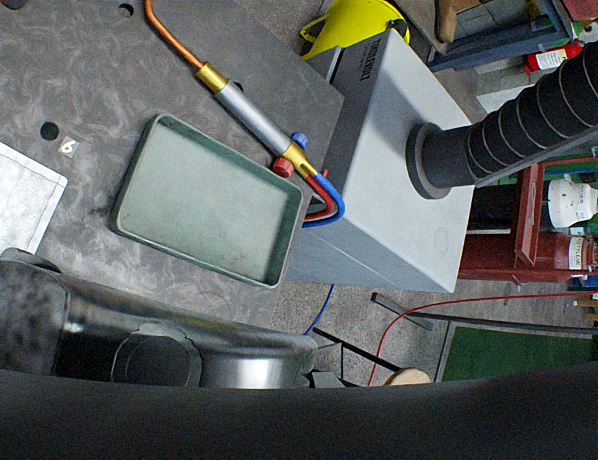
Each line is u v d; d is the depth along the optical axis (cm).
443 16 199.9
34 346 5.5
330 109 56.4
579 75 45.4
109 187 37.4
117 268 37.7
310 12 173.4
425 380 119.2
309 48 172.1
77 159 35.4
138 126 39.3
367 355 139.8
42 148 33.3
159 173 40.4
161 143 40.5
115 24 37.5
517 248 135.3
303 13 170.7
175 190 41.4
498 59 230.1
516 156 65.5
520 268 146.6
